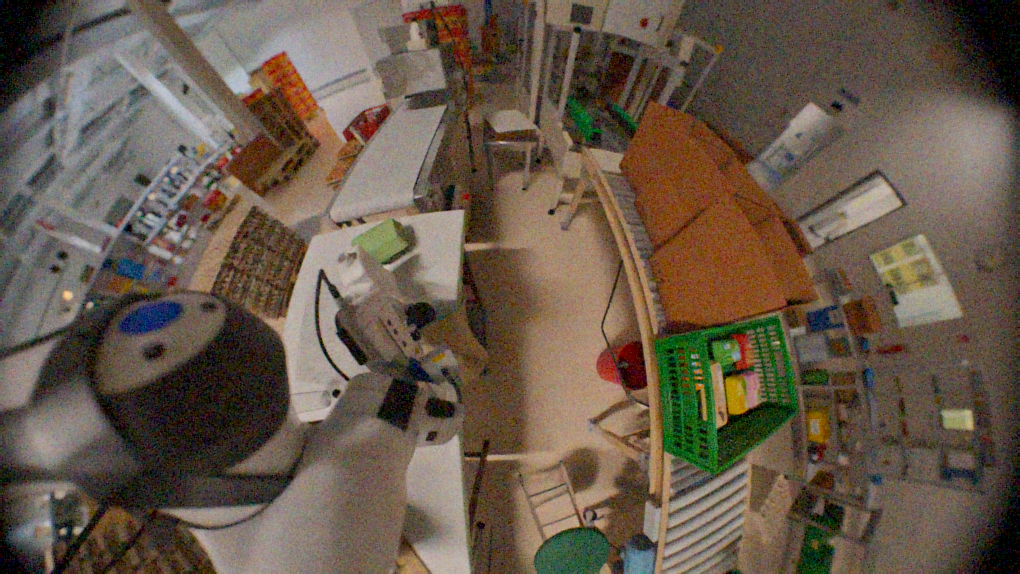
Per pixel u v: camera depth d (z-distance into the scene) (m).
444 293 0.419
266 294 0.993
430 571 0.212
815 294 0.199
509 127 1.105
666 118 0.448
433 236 0.469
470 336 0.459
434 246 0.459
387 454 0.102
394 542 0.063
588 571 0.363
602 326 0.989
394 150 0.583
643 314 0.653
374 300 0.193
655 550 0.309
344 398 0.120
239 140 2.655
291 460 0.064
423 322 0.324
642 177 0.690
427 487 0.287
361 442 0.096
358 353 0.155
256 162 1.675
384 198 0.489
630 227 0.702
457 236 0.468
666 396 0.460
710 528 0.297
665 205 0.559
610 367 0.956
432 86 0.594
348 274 0.269
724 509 0.314
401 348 0.216
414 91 0.600
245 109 1.148
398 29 0.381
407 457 0.120
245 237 0.798
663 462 0.446
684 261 0.469
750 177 0.352
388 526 0.065
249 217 0.790
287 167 1.979
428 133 0.618
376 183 0.515
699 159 0.364
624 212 0.731
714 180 0.339
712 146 0.387
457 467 0.305
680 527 0.329
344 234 0.484
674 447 0.387
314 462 0.069
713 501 0.336
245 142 2.835
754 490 0.347
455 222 0.483
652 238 0.664
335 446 0.085
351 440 0.093
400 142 0.604
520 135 1.142
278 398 0.055
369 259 0.316
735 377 0.435
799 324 0.872
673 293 0.529
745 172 0.364
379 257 0.401
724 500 0.339
